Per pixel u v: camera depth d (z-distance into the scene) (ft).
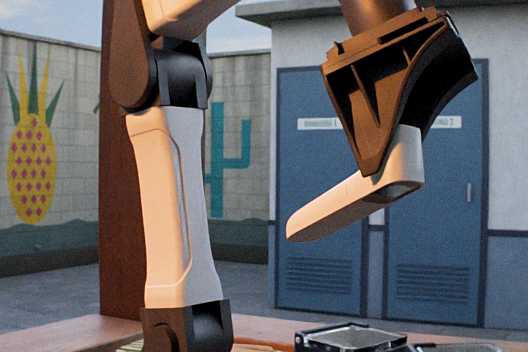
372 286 19.465
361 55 1.661
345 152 19.697
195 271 2.287
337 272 19.838
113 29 2.352
